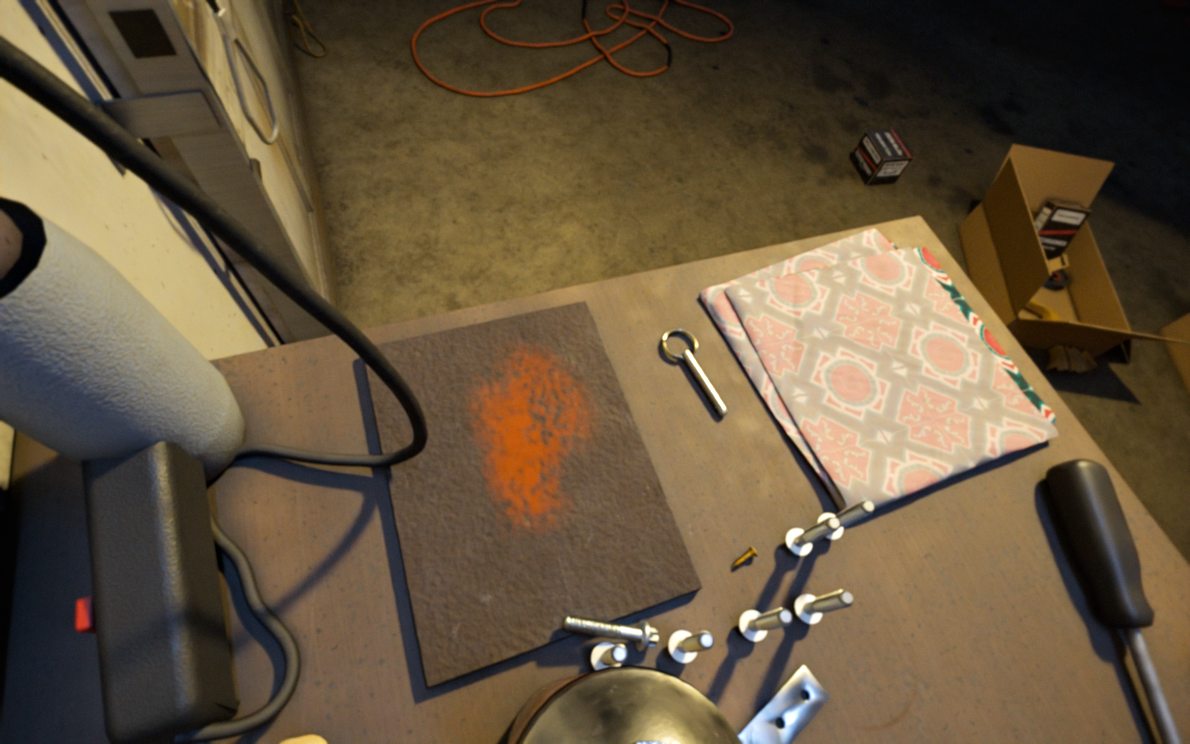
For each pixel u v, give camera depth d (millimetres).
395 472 323
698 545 332
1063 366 1619
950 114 2180
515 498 324
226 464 313
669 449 358
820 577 331
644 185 1812
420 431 270
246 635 285
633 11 2240
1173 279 1888
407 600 300
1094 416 1588
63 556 292
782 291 424
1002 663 320
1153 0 2826
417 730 274
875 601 328
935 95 2228
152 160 132
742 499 348
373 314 1477
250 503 314
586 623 289
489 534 313
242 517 310
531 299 400
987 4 2616
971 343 421
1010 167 1624
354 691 279
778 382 384
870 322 419
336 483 325
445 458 331
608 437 348
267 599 293
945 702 307
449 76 1951
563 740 132
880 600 329
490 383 356
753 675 302
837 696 302
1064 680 320
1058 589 344
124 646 232
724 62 2171
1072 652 327
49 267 192
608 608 302
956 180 2000
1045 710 311
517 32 2111
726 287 416
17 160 384
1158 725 306
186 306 601
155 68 508
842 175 1943
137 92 556
